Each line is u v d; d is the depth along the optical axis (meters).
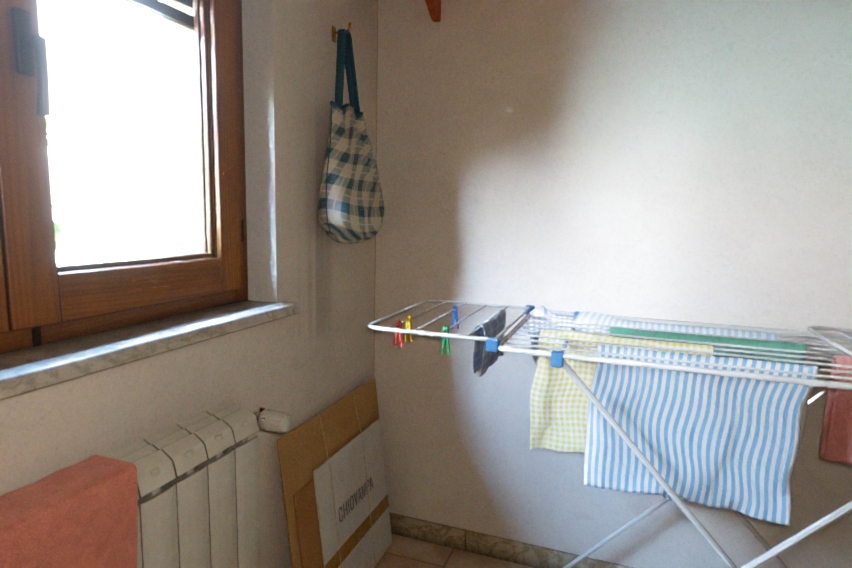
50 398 0.887
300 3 1.457
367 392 1.948
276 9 1.363
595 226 1.721
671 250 1.654
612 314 1.736
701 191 1.607
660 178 1.640
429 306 1.947
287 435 1.494
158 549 0.965
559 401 1.461
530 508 1.910
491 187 1.819
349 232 1.576
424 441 2.020
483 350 1.460
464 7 1.777
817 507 1.604
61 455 0.912
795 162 1.518
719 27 1.541
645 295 1.695
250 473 1.197
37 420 0.870
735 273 1.602
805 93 1.491
